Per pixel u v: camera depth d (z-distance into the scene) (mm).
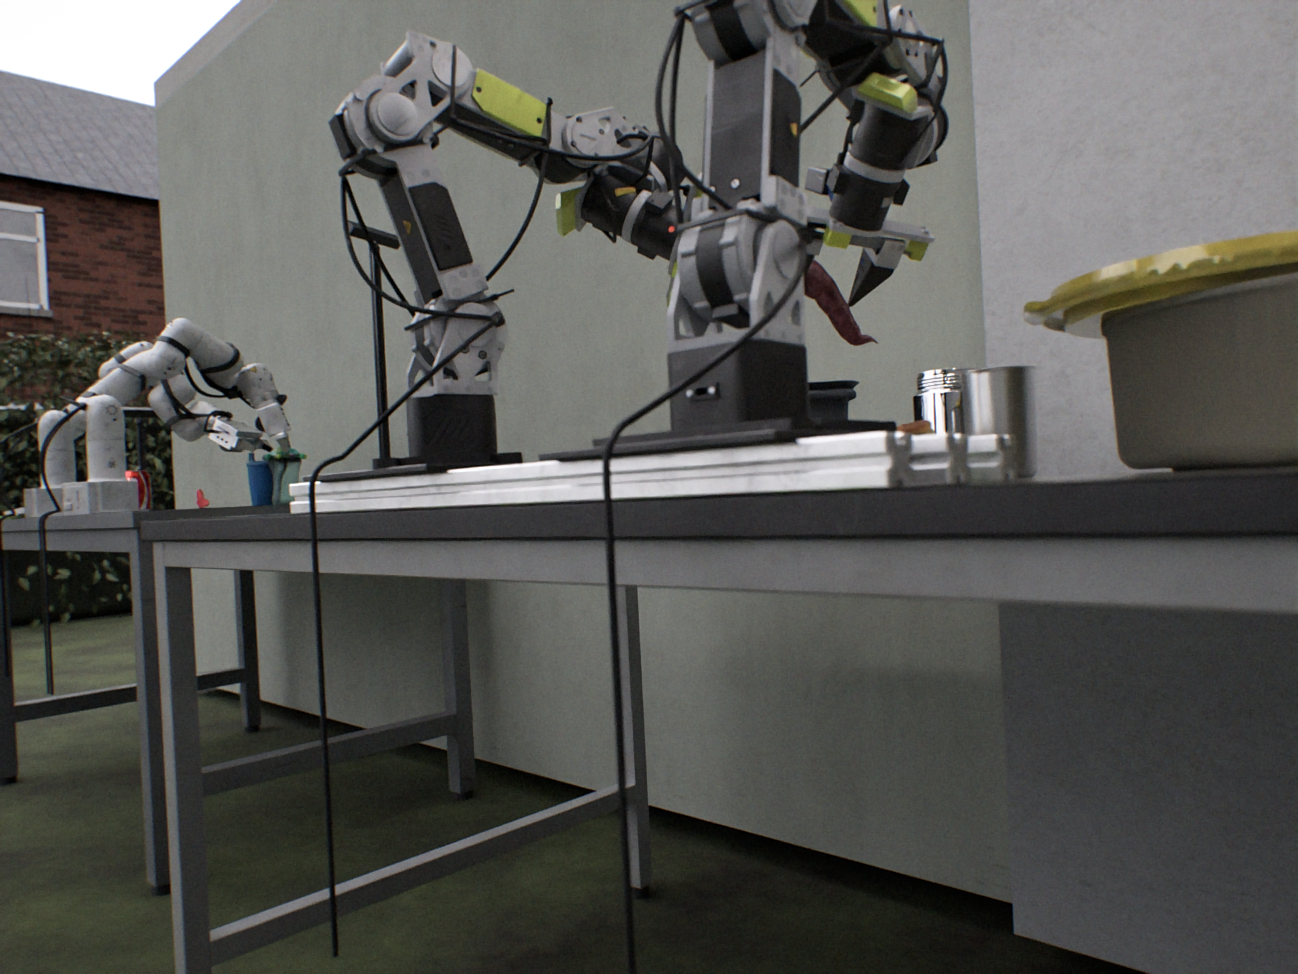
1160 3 1274
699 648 2028
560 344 2305
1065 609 1391
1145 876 1328
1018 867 1455
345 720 3124
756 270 652
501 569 741
